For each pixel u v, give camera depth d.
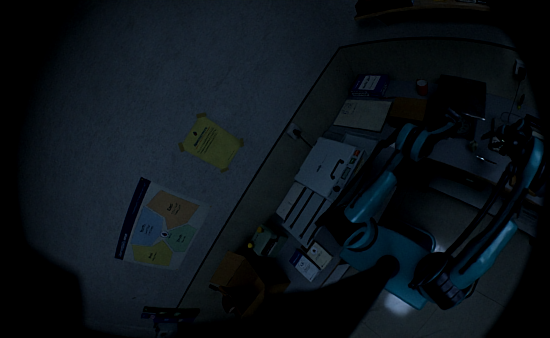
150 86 0.585
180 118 0.719
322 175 0.890
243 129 0.936
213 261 1.123
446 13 0.376
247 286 1.076
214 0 0.569
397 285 0.422
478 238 0.191
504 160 0.392
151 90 0.594
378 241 0.543
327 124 1.337
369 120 1.098
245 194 1.097
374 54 0.991
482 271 0.151
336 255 0.851
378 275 0.209
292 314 0.069
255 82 0.874
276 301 0.080
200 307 1.206
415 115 0.768
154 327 0.946
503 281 0.378
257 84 0.886
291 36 0.881
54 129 0.337
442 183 1.002
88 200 0.527
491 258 0.142
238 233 1.175
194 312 1.132
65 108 0.354
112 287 0.668
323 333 0.057
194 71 0.676
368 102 1.168
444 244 0.925
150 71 0.559
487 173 0.461
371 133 1.059
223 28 0.662
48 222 0.358
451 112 0.470
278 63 0.907
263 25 0.763
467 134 0.563
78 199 0.488
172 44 0.566
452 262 0.238
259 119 0.972
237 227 1.151
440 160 0.679
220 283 0.938
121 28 0.393
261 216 1.251
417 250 0.433
